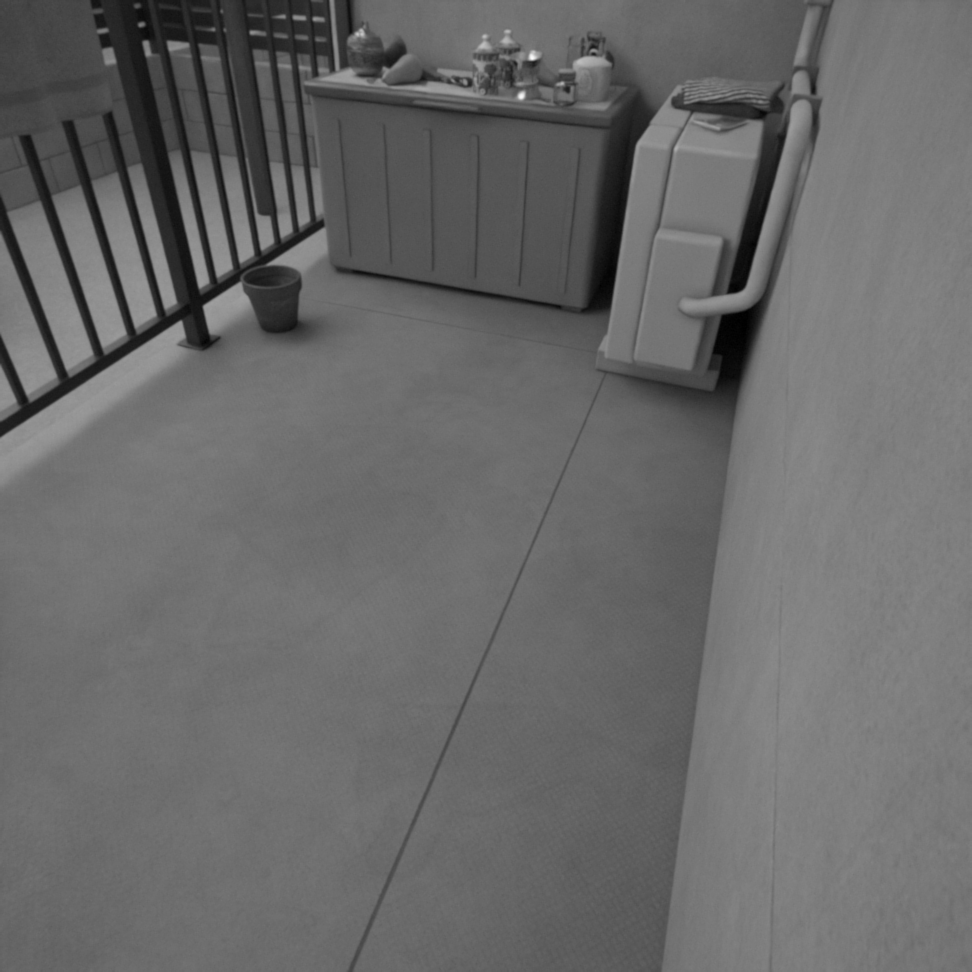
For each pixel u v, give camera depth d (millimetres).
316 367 1821
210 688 1076
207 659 1116
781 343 1095
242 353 1864
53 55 1210
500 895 864
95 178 4692
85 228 4013
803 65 1716
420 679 1100
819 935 345
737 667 780
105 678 1083
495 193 1969
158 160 1603
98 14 4495
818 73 1639
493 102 1828
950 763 257
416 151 1971
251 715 1042
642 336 1642
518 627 1186
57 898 846
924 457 358
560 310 2124
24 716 1029
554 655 1144
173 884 862
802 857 400
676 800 963
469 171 1957
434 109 1892
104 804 934
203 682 1083
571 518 1402
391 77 1922
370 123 1967
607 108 1811
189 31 1631
